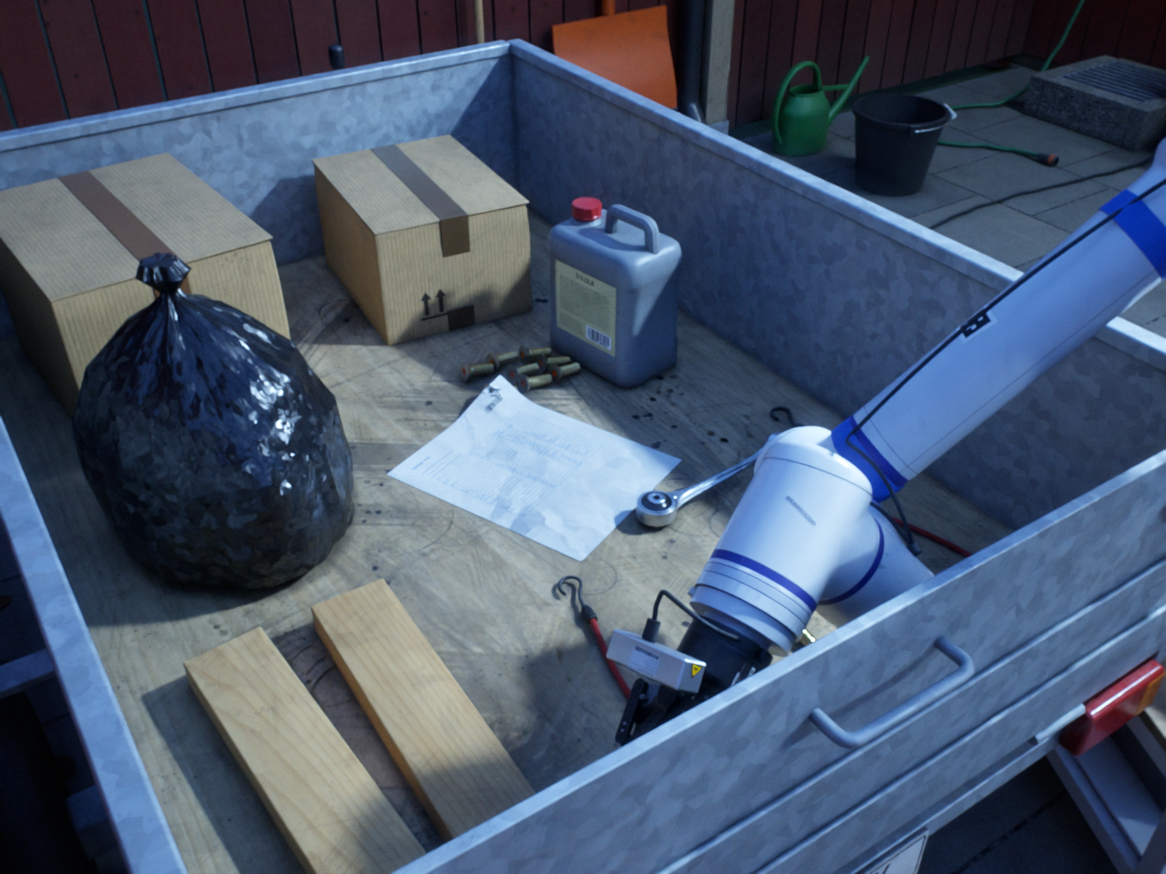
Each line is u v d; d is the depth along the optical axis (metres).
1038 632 1.030
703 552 1.380
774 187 1.588
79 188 1.662
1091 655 1.130
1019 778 1.704
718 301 1.791
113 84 2.692
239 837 1.049
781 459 0.953
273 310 1.580
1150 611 1.181
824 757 0.901
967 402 1.047
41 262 1.462
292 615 1.290
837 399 1.622
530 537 1.402
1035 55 4.541
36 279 1.423
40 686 1.857
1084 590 1.043
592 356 1.700
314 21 2.890
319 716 1.120
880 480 1.075
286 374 1.273
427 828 1.056
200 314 1.256
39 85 2.602
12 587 2.054
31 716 1.406
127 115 1.749
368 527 1.420
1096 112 3.897
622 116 1.850
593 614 1.272
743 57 3.760
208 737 1.145
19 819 1.144
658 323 1.656
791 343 1.670
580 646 1.250
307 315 1.874
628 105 1.812
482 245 1.773
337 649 1.195
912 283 1.425
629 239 1.620
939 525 1.422
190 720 1.164
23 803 1.152
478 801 1.037
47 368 1.619
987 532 1.410
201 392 1.223
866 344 1.533
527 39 3.264
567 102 1.980
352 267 1.861
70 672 0.792
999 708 1.070
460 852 0.676
